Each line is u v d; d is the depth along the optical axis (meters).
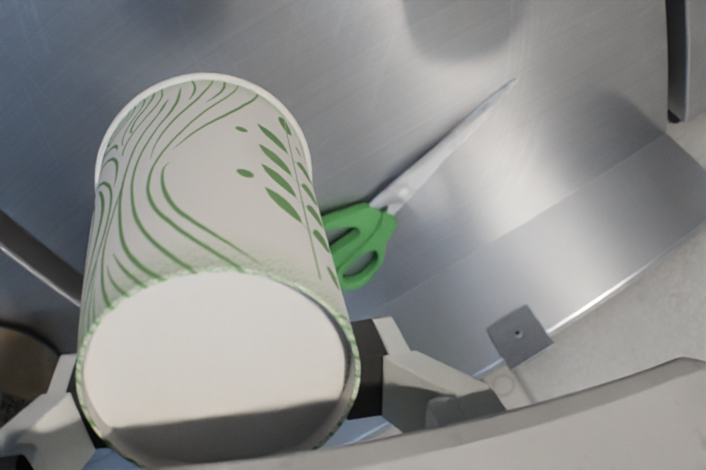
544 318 0.397
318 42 0.269
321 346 0.097
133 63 0.238
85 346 0.078
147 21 0.226
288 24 0.255
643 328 0.371
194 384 0.093
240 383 0.096
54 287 0.317
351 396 0.099
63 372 0.102
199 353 0.091
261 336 0.093
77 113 0.244
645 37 0.341
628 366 0.361
